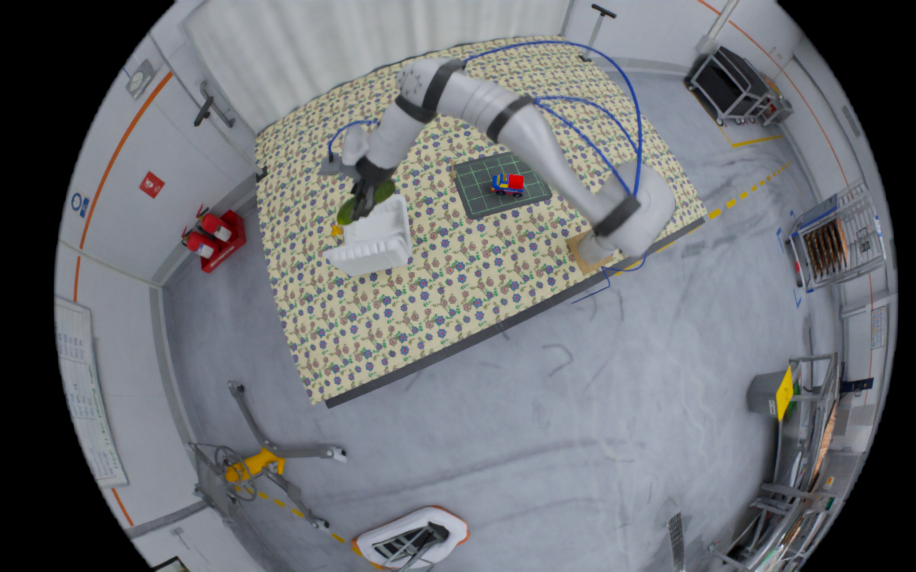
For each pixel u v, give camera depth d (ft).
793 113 5.431
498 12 3.200
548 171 1.108
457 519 4.725
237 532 3.504
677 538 4.963
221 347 5.145
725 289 5.828
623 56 5.581
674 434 5.263
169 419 3.542
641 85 6.775
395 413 5.184
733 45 3.786
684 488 5.031
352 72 3.433
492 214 3.303
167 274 4.752
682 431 5.275
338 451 4.795
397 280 3.164
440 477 5.025
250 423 4.641
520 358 5.420
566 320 5.551
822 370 5.684
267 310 5.342
